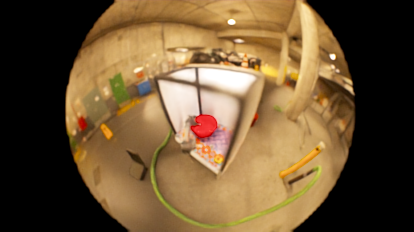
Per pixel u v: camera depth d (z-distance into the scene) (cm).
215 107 121.6
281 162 122.6
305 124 197.4
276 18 170.2
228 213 61.8
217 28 613.0
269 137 187.1
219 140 108.0
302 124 201.4
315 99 396.1
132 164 107.3
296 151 129.5
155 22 257.6
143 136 194.3
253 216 35.4
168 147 175.7
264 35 456.8
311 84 121.9
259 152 157.6
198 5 200.0
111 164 85.2
